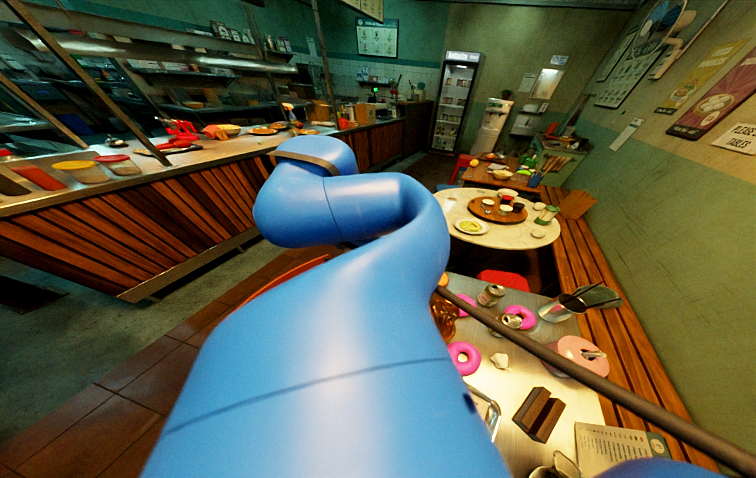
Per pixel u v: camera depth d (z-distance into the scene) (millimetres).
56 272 897
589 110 2932
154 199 1086
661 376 860
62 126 1117
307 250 1847
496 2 3131
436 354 61
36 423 869
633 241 1312
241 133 1753
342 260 75
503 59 3583
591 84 3303
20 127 1543
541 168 2639
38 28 691
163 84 2529
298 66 3827
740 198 881
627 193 1537
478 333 653
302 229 156
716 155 1045
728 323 763
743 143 949
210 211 1346
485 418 485
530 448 452
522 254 2079
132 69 2237
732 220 876
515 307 705
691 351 830
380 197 161
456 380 59
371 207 161
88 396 951
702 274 899
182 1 2417
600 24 3019
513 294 792
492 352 610
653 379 847
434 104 4403
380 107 3145
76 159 990
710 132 1123
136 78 2335
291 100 2082
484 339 639
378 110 3094
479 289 797
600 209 1768
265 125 2063
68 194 839
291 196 149
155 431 882
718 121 1097
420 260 93
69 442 836
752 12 1174
